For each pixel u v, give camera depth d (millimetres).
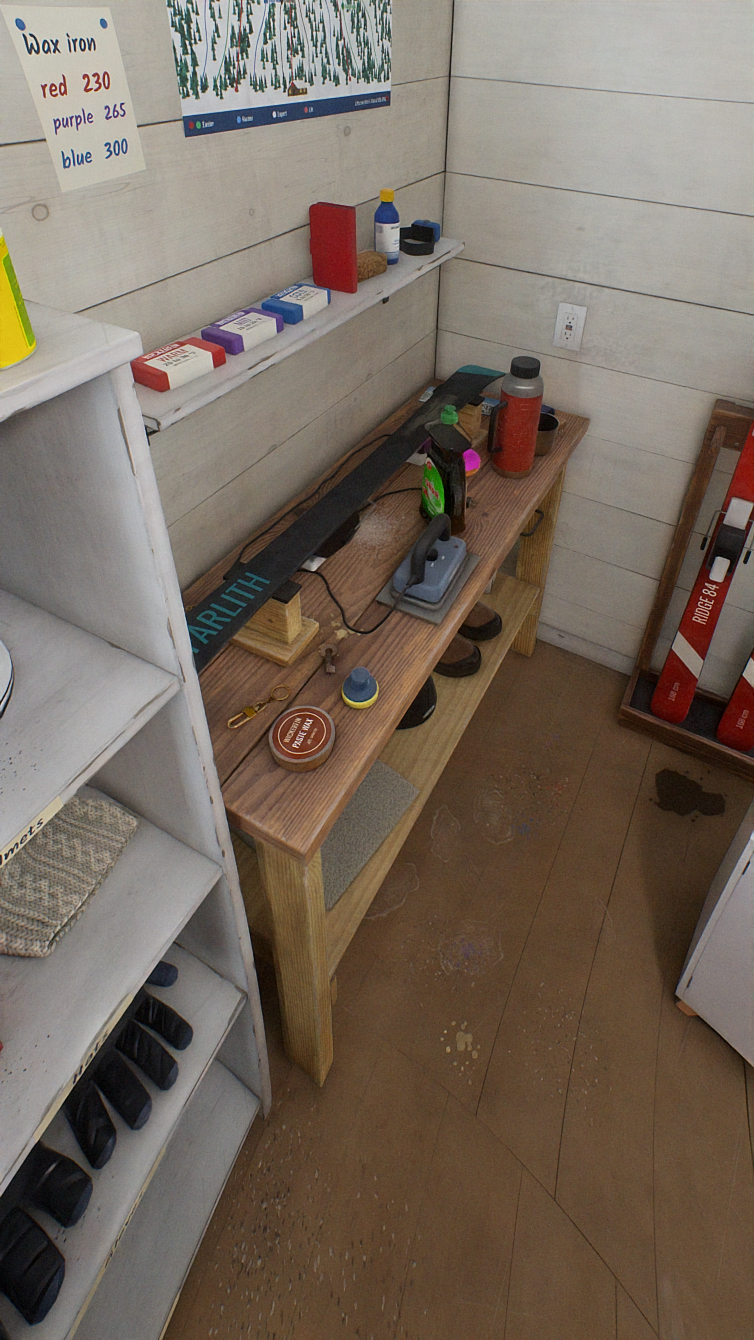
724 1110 1415
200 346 981
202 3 933
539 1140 1358
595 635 2192
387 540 1366
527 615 2154
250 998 1125
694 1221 1332
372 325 1585
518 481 1551
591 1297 1276
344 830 1455
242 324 1048
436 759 1599
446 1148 1343
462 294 1823
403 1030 1450
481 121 1592
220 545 1312
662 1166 1359
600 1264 1293
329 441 1560
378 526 1401
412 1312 1255
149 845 930
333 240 1206
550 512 1919
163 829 947
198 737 765
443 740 1639
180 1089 1042
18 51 752
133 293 967
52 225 836
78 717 665
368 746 997
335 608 1212
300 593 1239
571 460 1917
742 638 1948
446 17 1493
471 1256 1282
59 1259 958
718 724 1965
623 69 1417
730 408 1597
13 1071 773
